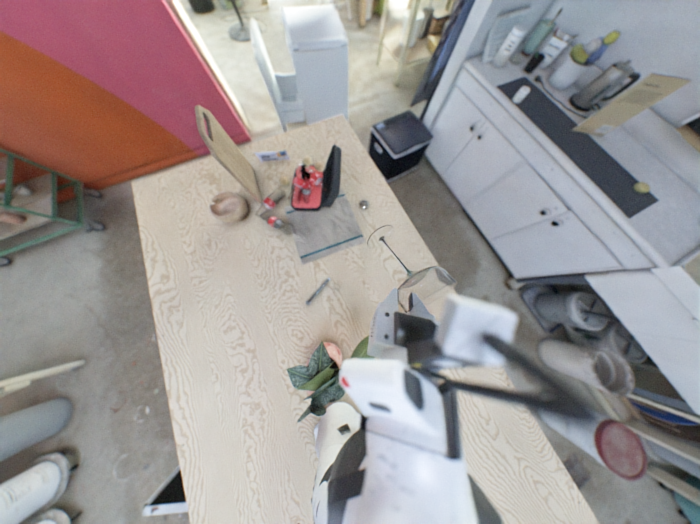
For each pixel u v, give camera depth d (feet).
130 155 5.381
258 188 2.557
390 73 7.959
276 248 2.343
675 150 3.001
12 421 3.402
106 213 5.572
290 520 1.594
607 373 3.933
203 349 1.975
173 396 1.840
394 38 7.415
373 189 2.656
